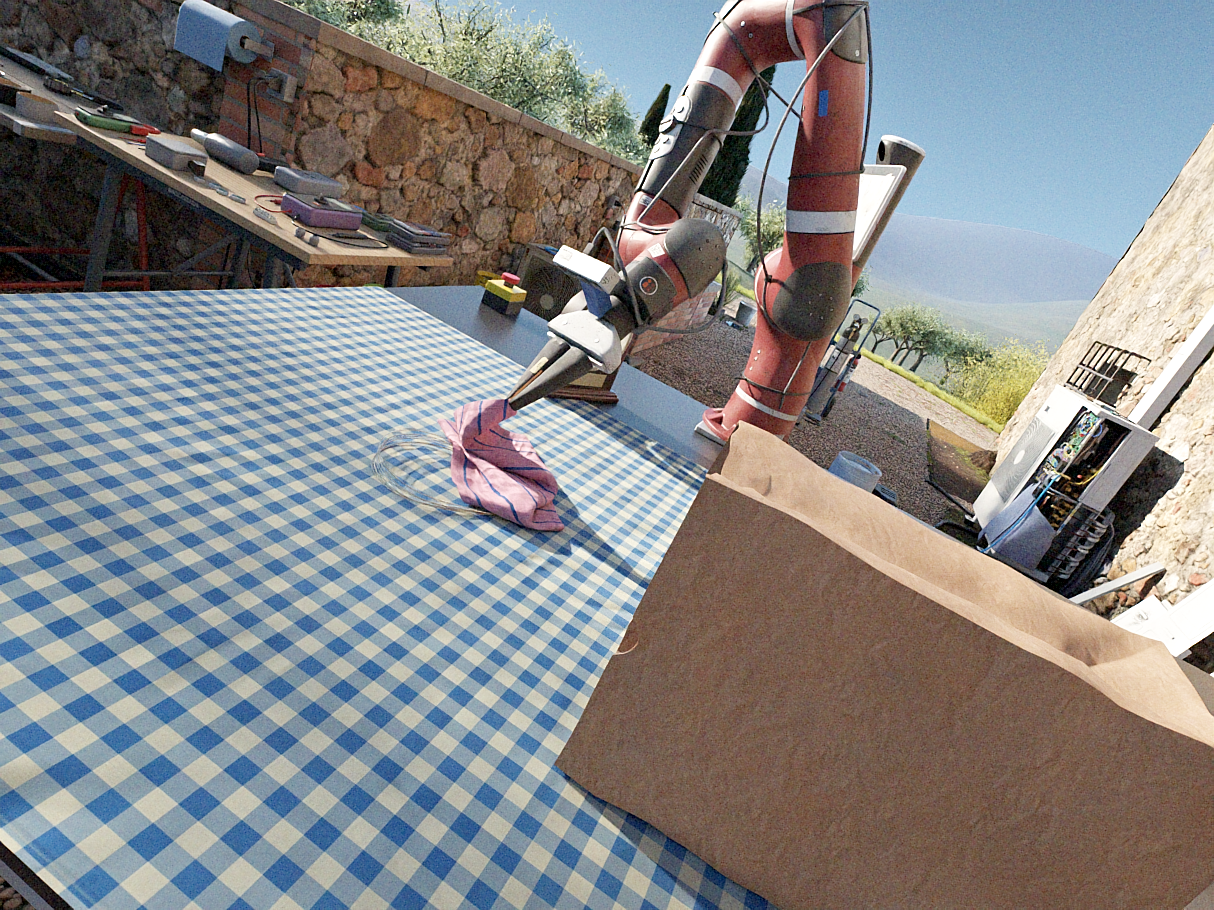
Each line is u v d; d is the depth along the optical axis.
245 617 0.496
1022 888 0.404
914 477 5.453
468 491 0.752
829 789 0.430
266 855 0.364
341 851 0.381
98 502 0.536
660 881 0.444
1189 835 0.368
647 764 0.459
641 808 0.471
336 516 0.641
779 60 0.995
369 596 0.565
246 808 0.381
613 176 4.755
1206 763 0.354
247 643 0.477
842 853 0.437
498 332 1.362
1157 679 0.448
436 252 2.039
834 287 1.018
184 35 2.166
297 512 0.623
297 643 0.494
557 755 0.500
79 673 0.410
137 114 2.401
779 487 0.485
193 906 0.332
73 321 0.756
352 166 2.596
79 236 2.794
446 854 0.403
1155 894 0.379
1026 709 0.376
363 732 0.452
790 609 0.403
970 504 5.292
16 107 1.847
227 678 0.447
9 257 2.602
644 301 0.805
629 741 0.460
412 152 2.843
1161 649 0.482
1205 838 0.365
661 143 0.994
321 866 0.370
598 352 0.799
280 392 0.802
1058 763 0.378
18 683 0.391
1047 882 0.397
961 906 0.418
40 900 0.349
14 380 0.626
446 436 0.874
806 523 0.391
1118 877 0.380
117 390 0.676
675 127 0.988
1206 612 2.809
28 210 2.851
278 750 0.418
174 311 0.875
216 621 0.483
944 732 0.394
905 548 0.473
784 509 0.415
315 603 0.535
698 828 0.462
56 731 0.376
